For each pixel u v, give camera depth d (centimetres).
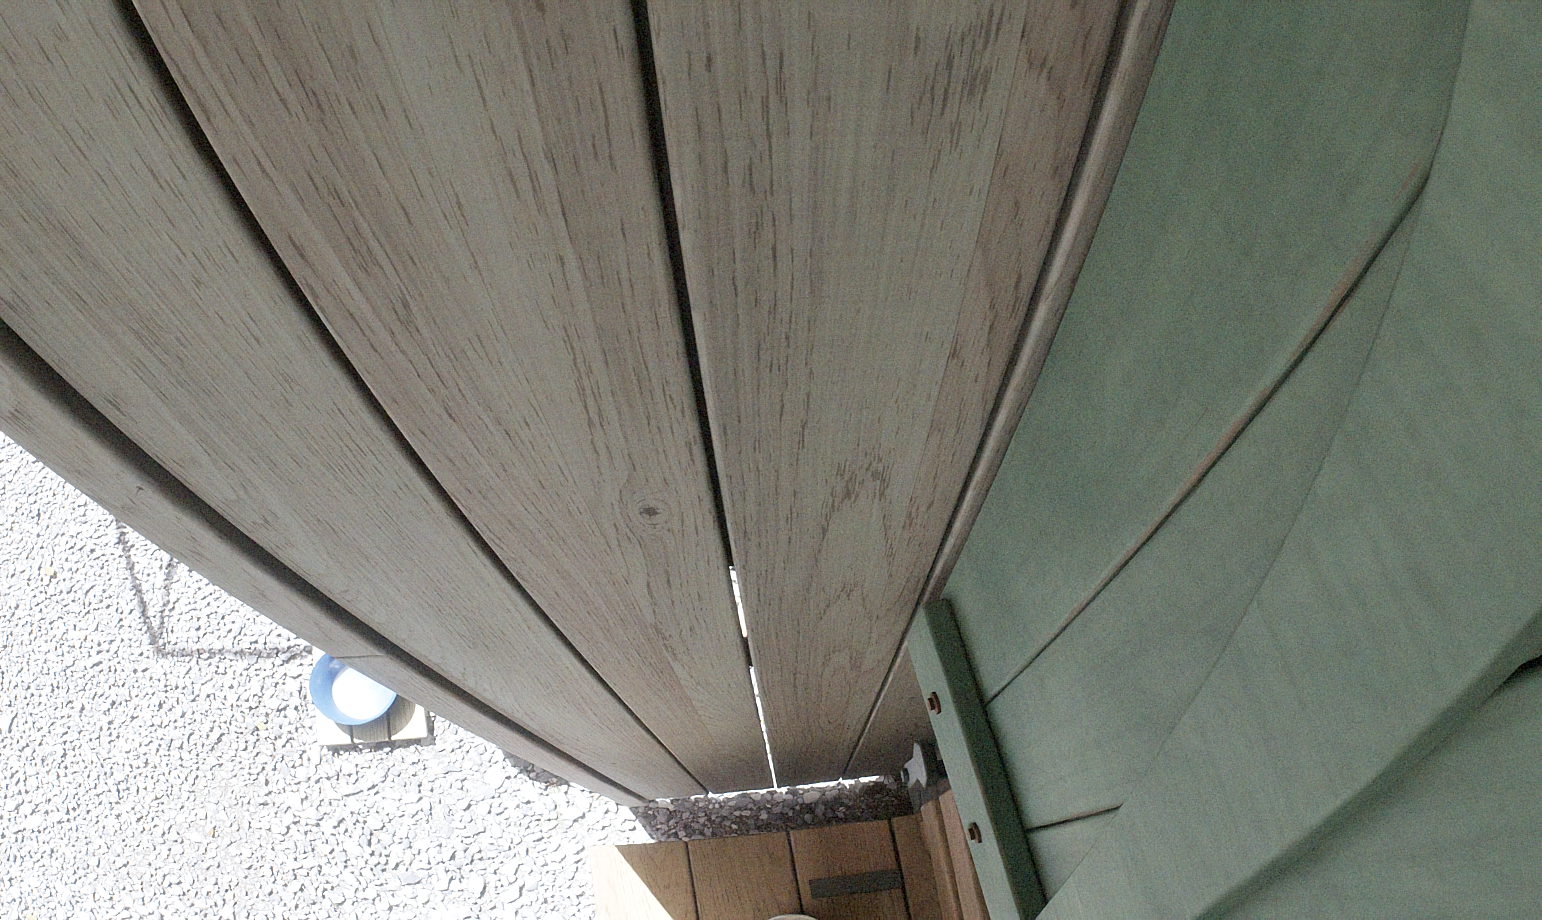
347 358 27.2
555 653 56.4
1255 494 19.2
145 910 125.9
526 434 31.7
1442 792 13.2
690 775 118.0
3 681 151.5
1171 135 19.1
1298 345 16.7
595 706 71.6
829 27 18.0
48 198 17.8
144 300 22.1
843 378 31.0
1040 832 39.9
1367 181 13.3
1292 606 15.8
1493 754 11.9
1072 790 34.6
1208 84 17.0
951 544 46.8
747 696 73.6
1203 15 16.3
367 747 150.0
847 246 24.9
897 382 31.7
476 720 70.1
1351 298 14.6
